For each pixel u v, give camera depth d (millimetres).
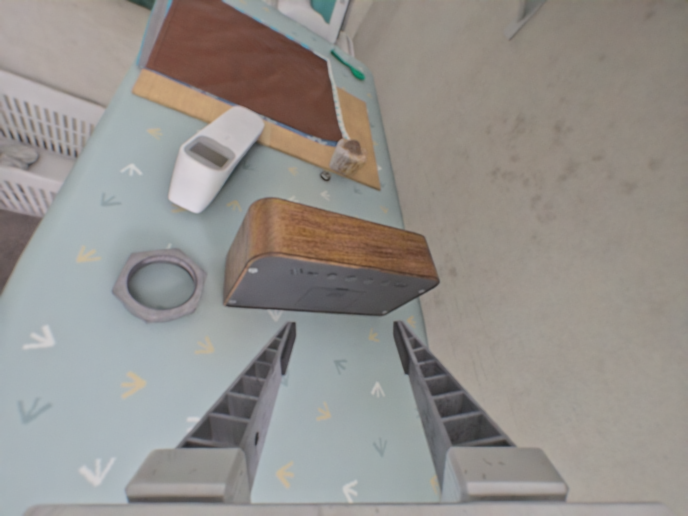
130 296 195
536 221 292
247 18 461
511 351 285
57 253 198
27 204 882
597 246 244
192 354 210
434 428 92
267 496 193
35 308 179
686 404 186
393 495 233
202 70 346
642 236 222
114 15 786
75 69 888
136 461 170
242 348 229
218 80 352
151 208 245
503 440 83
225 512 59
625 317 220
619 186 240
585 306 243
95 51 852
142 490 69
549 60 317
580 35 294
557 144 291
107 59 871
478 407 95
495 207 335
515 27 361
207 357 214
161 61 320
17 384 161
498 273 314
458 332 341
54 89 927
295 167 359
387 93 612
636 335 213
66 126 1015
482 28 415
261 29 467
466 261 353
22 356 167
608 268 235
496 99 367
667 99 226
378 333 302
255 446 91
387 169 467
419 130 490
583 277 248
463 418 91
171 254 221
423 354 130
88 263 204
